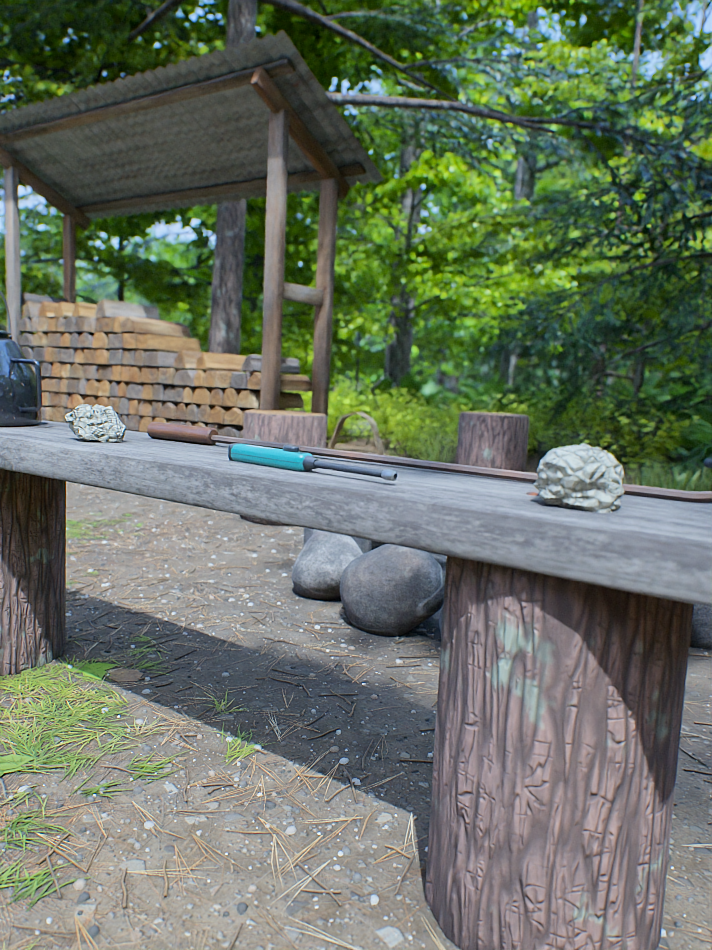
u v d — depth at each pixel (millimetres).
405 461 974
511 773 694
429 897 803
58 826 909
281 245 3460
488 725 707
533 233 7896
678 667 702
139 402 4173
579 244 5684
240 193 4309
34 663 1381
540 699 677
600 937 698
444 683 770
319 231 3798
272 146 3425
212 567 2166
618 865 690
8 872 826
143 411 4135
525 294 8520
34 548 1353
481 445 3115
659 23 13496
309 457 882
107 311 4260
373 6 8409
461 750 734
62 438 1157
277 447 1090
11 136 4442
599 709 669
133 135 4099
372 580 1626
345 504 761
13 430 1255
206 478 877
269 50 3208
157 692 1300
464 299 8805
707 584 569
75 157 4494
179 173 4302
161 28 8507
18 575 1333
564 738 672
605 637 660
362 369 18938
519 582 673
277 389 3551
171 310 9003
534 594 669
